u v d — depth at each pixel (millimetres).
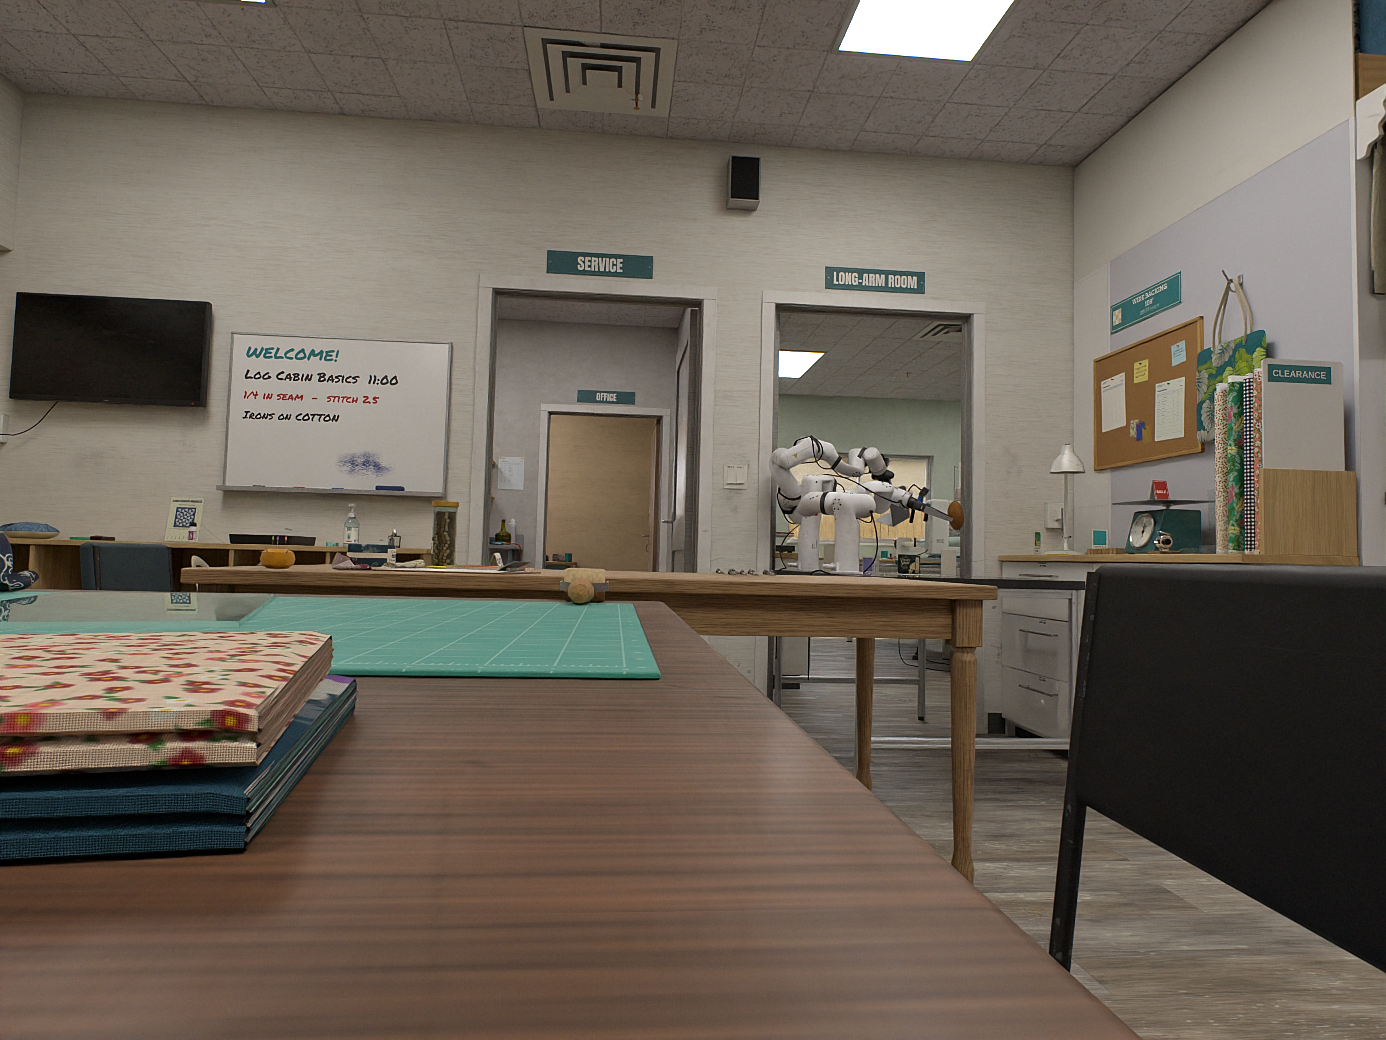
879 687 5635
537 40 3407
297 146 4005
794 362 8773
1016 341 4296
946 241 4289
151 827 120
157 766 123
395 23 3323
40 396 3755
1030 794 3069
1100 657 731
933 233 4285
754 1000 85
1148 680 659
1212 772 574
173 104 3961
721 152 4201
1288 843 501
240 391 3906
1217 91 3320
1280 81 3000
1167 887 2200
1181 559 2848
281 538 3553
